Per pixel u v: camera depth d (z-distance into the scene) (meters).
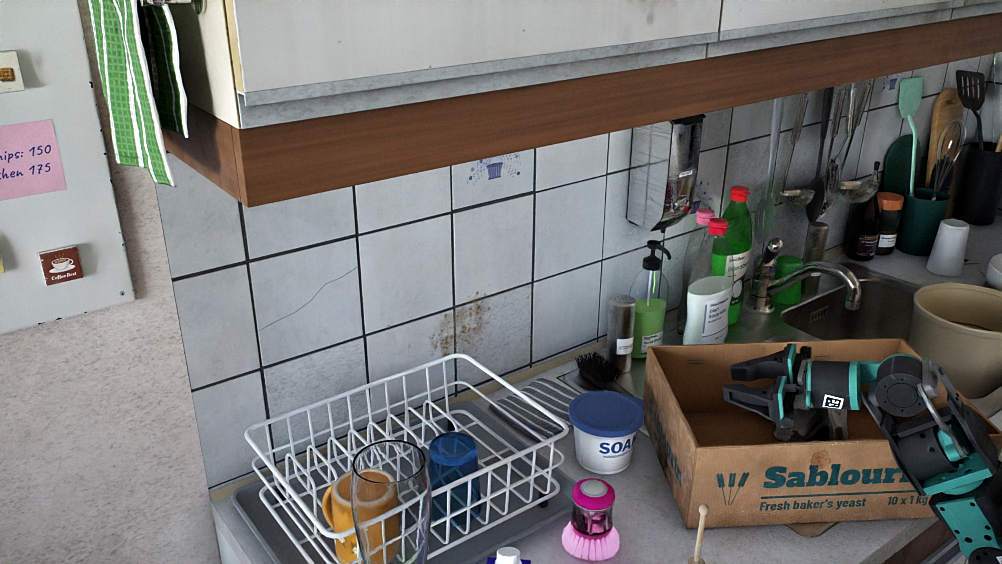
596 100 0.928
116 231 0.946
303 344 1.157
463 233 1.262
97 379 0.999
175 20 0.754
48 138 0.872
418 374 1.302
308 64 0.689
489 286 1.330
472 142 0.845
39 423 0.975
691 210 1.574
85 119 0.888
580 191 1.381
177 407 1.074
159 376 1.045
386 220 1.171
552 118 0.898
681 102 1.013
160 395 1.055
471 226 1.266
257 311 1.097
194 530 1.152
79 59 0.866
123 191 0.945
